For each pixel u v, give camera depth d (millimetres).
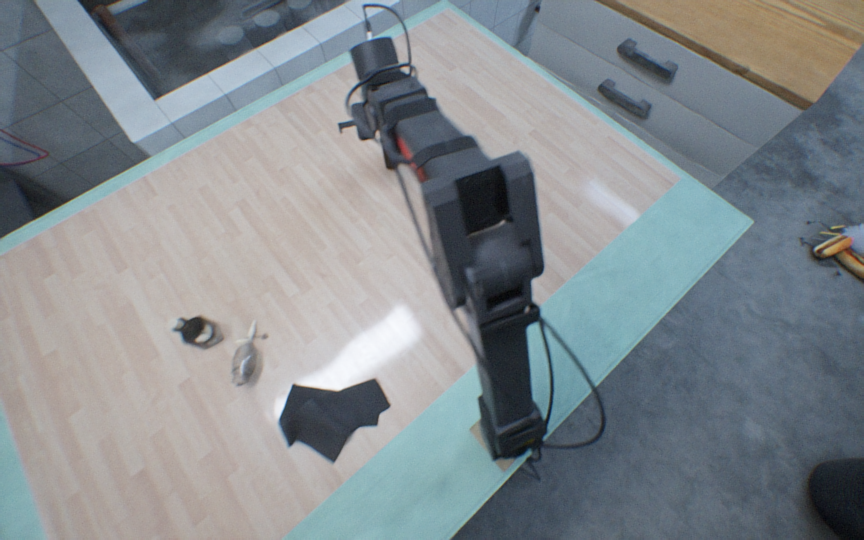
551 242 700
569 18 1059
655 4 933
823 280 1469
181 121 886
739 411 1277
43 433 572
